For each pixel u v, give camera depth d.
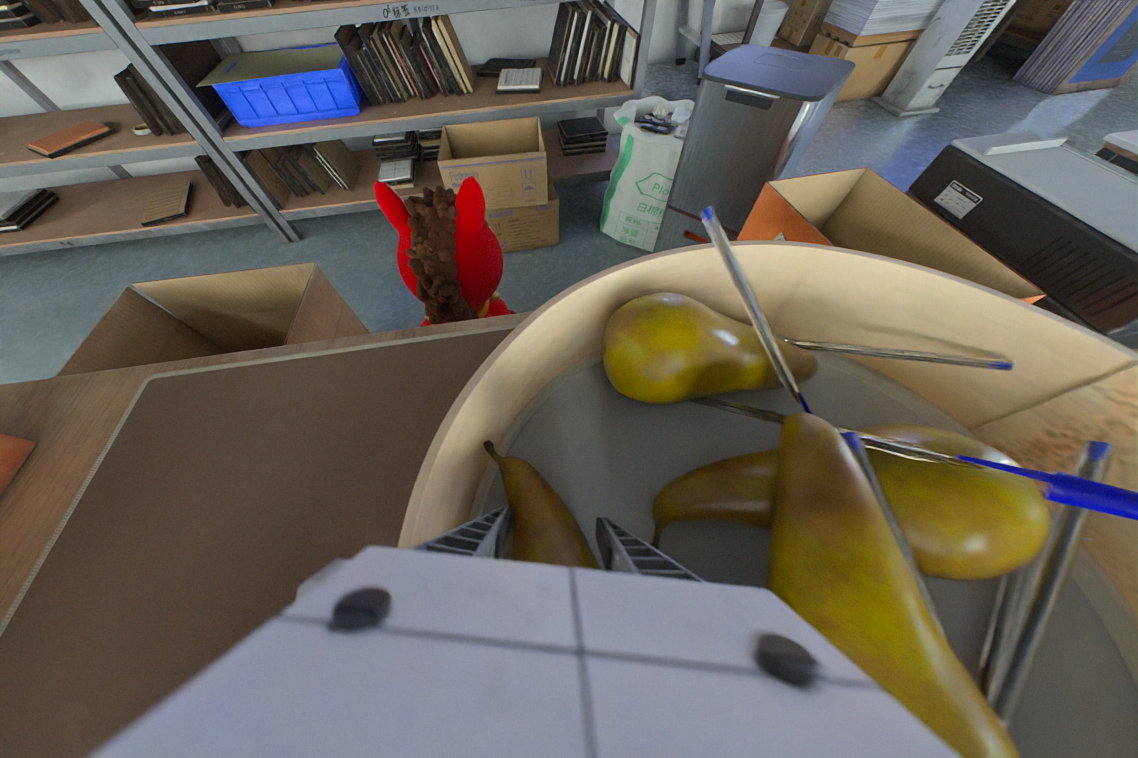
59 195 1.822
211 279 0.541
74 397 0.240
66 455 0.216
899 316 0.178
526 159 1.277
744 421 0.190
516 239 1.596
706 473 0.150
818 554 0.102
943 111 2.218
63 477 0.208
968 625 0.138
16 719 0.146
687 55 2.912
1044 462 0.158
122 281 1.671
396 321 1.440
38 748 0.141
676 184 1.082
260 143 1.397
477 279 0.363
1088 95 2.243
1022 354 0.153
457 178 1.313
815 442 0.116
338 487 0.194
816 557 0.102
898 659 0.087
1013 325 0.150
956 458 0.109
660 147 1.291
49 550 0.183
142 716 0.145
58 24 1.128
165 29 1.101
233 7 1.099
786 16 2.593
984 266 0.504
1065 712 0.124
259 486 0.196
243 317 0.612
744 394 0.199
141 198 1.764
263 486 0.196
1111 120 2.056
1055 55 2.229
